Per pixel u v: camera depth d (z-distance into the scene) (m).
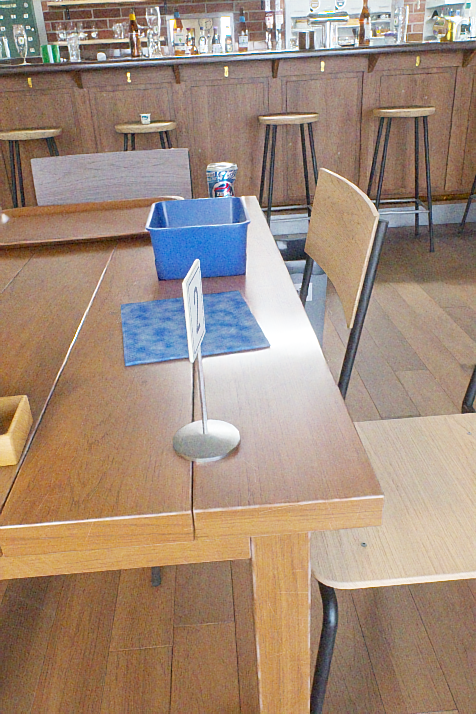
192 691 1.123
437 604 1.271
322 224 1.373
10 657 1.207
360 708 1.078
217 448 0.537
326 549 0.816
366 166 3.804
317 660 0.799
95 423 0.596
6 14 5.060
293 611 0.619
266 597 0.607
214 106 3.591
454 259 3.325
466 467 0.960
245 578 1.360
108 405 0.627
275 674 0.662
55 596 1.340
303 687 0.676
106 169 1.847
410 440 1.034
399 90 3.619
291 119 3.116
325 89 3.590
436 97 3.651
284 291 0.904
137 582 1.365
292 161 3.766
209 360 0.709
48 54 3.265
